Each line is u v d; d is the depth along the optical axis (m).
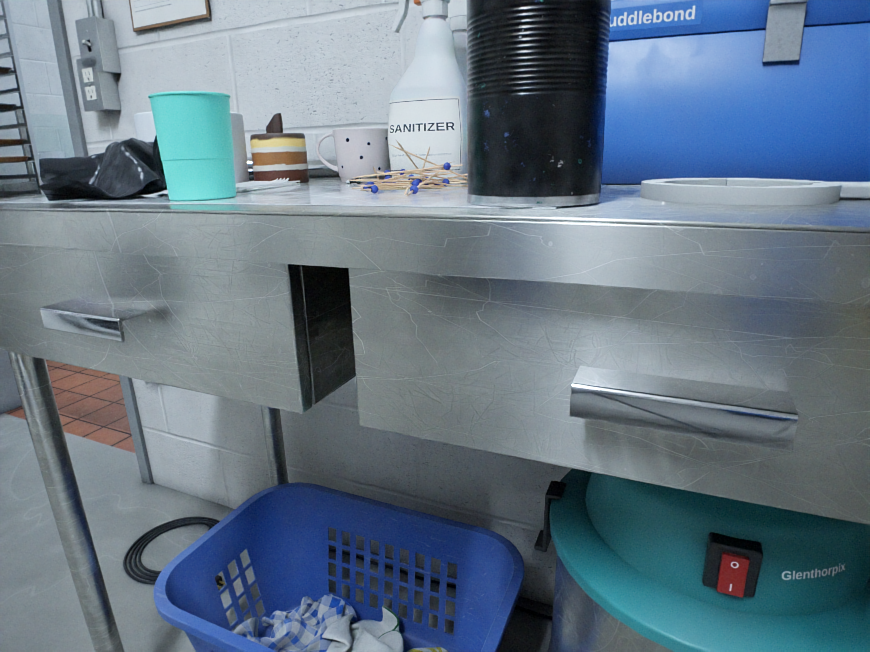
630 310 0.353
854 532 0.484
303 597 1.146
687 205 0.374
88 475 1.689
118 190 0.582
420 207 0.400
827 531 0.475
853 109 0.502
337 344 0.547
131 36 1.192
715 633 0.478
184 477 1.572
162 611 0.831
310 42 1.020
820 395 0.321
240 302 0.492
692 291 0.309
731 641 0.470
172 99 0.488
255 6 1.045
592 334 0.368
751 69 0.527
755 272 0.293
